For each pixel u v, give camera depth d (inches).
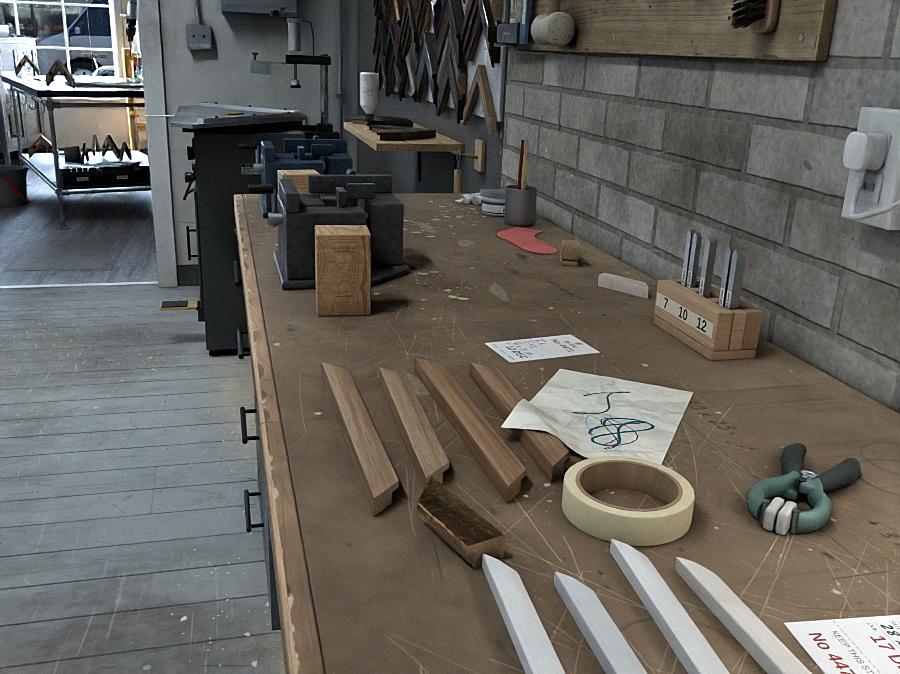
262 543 85.35
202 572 80.35
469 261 57.00
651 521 24.48
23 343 137.24
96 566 80.62
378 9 134.87
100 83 233.16
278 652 70.24
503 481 26.99
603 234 62.32
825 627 21.49
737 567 23.94
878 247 36.15
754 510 26.22
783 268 42.38
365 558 23.68
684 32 48.92
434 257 57.71
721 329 39.63
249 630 72.71
